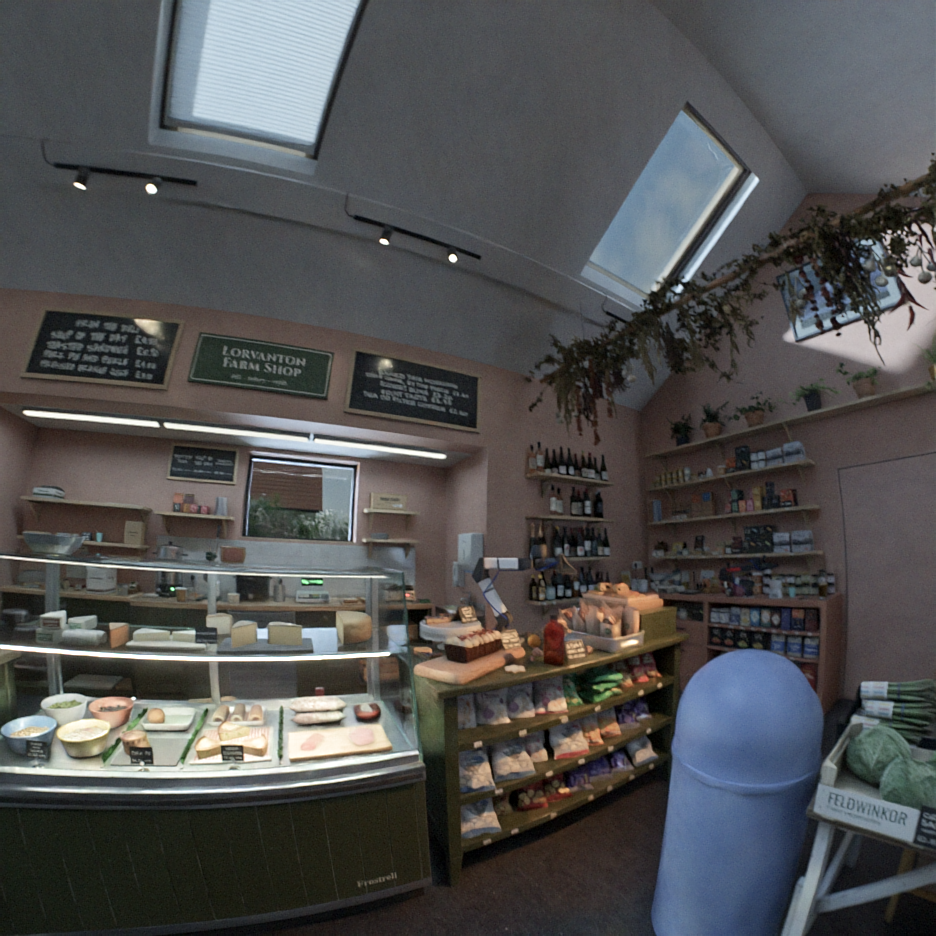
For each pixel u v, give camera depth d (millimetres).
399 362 3090
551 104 1876
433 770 1296
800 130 1908
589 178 2366
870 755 579
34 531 1922
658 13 1399
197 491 2923
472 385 3441
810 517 2838
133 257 1758
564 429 3978
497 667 1431
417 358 3197
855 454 2506
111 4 676
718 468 3518
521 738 1460
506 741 1413
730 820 728
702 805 796
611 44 1569
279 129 1635
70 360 1698
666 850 885
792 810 683
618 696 1643
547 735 1683
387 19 1252
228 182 1649
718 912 667
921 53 816
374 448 3268
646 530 4485
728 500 3481
